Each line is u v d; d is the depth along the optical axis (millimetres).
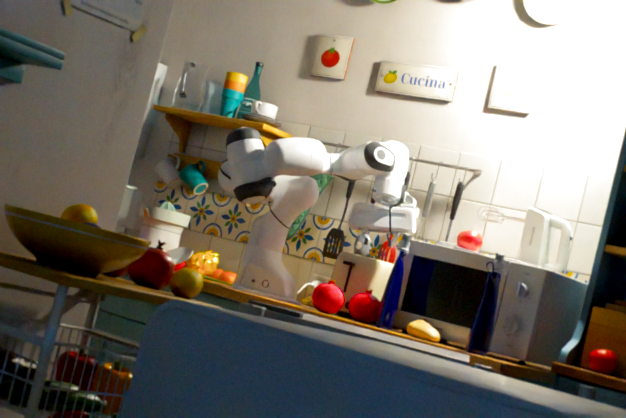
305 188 3965
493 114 4214
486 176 4176
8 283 2433
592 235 3946
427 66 4370
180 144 4849
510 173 4132
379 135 4432
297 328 1382
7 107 2404
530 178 4092
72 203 2583
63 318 2617
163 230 4394
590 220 3958
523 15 4222
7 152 2423
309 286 4458
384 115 4436
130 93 2664
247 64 4795
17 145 2440
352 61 4548
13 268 2202
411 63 4406
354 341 1427
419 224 4203
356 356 1202
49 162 2514
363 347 1325
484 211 4156
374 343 1524
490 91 4236
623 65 4004
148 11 2665
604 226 3664
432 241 4235
